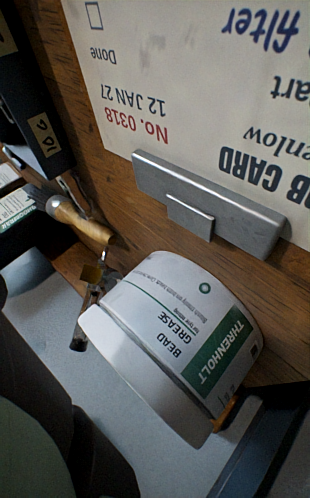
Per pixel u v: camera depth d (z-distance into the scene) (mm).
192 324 140
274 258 102
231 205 88
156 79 82
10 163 454
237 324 148
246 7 52
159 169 105
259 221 83
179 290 152
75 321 373
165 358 130
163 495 253
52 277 420
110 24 80
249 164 79
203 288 152
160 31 69
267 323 149
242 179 85
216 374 137
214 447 277
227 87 67
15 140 228
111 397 311
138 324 140
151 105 92
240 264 128
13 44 124
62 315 379
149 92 89
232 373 145
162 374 125
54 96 151
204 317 143
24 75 136
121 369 124
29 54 132
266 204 85
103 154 150
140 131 108
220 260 140
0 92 132
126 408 303
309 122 58
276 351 166
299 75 53
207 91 72
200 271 160
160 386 123
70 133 171
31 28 120
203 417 131
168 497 252
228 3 53
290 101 58
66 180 203
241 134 74
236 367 147
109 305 160
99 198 218
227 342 143
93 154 167
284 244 92
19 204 379
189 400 126
